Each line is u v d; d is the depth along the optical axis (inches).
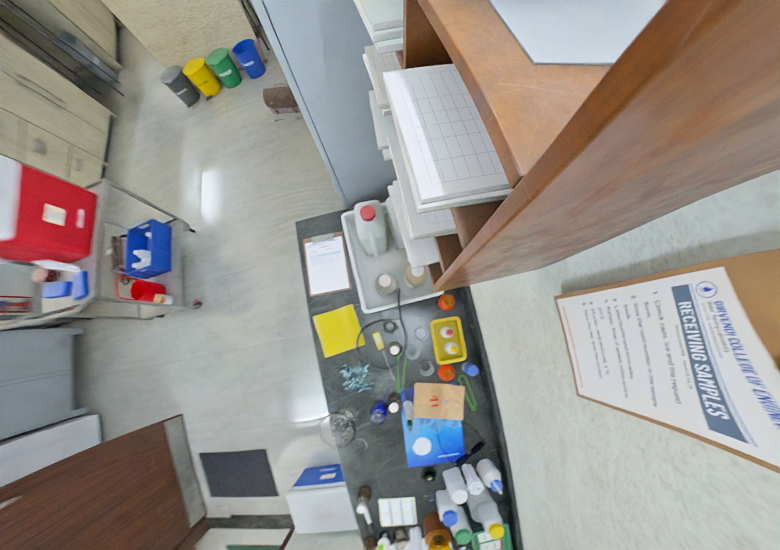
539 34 4.20
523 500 24.61
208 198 77.84
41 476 34.07
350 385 31.88
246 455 64.35
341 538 49.84
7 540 31.97
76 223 37.96
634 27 4.20
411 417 27.04
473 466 30.66
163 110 87.35
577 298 11.29
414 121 7.31
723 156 2.96
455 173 6.97
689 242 5.98
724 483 6.07
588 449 12.76
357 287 32.98
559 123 3.87
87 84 83.53
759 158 3.36
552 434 17.13
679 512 7.34
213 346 69.86
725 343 5.01
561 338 14.57
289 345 69.19
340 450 31.62
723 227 5.08
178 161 81.53
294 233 74.32
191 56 74.92
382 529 29.58
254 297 71.71
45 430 55.79
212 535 60.21
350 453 31.52
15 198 31.71
